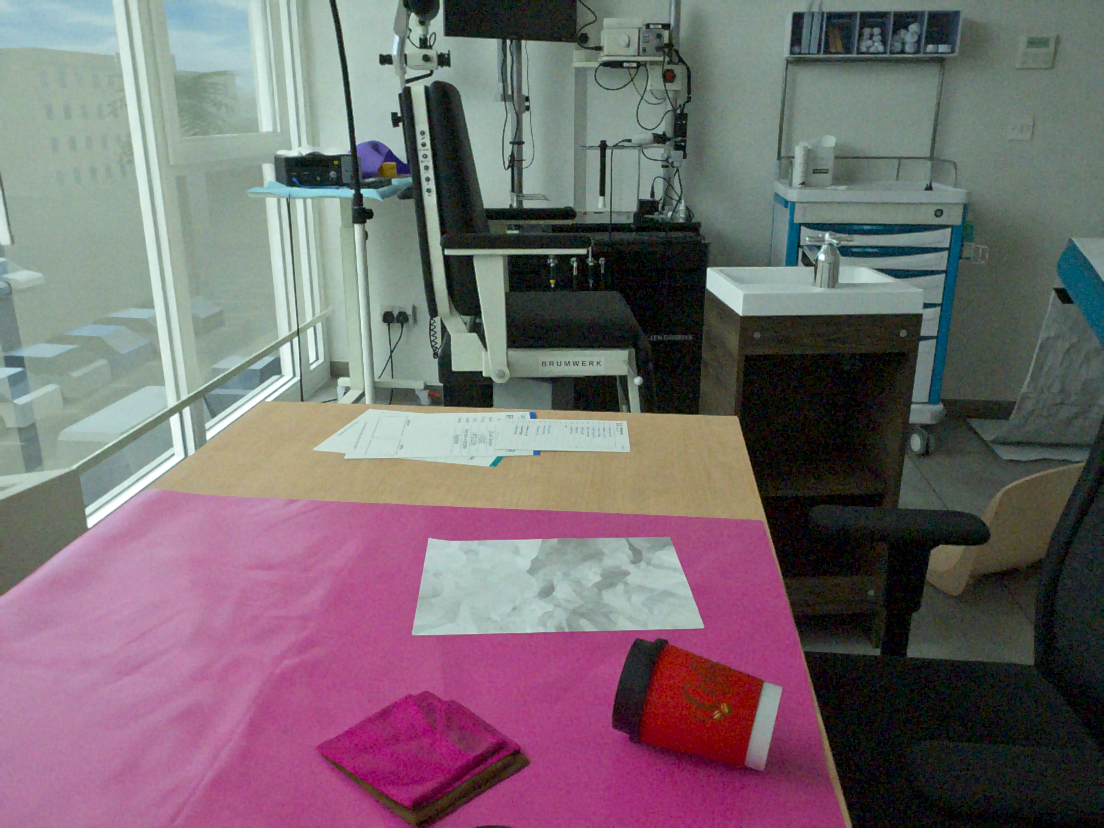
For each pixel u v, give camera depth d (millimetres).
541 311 2441
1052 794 825
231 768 733
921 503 3052
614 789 711
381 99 3728
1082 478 1290
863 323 1969
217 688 835
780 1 3492
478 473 1331
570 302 2549
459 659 879
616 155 3729
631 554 1086
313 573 1041
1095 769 856
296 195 3071
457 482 1298
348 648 897
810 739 766
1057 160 3564
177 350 3053
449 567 1053
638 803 697
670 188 3631
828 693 1290
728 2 3511
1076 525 1284
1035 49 3436
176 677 851
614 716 734
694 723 710
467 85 3676
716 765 737
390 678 848
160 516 1184
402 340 4038
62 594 991
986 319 3780
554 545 1107
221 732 775
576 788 712
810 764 738
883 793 1106
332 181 3251
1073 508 1289
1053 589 1308
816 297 1946
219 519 1179
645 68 3508
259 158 3594
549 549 1097
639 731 728
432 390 4088
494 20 3218
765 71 3574
